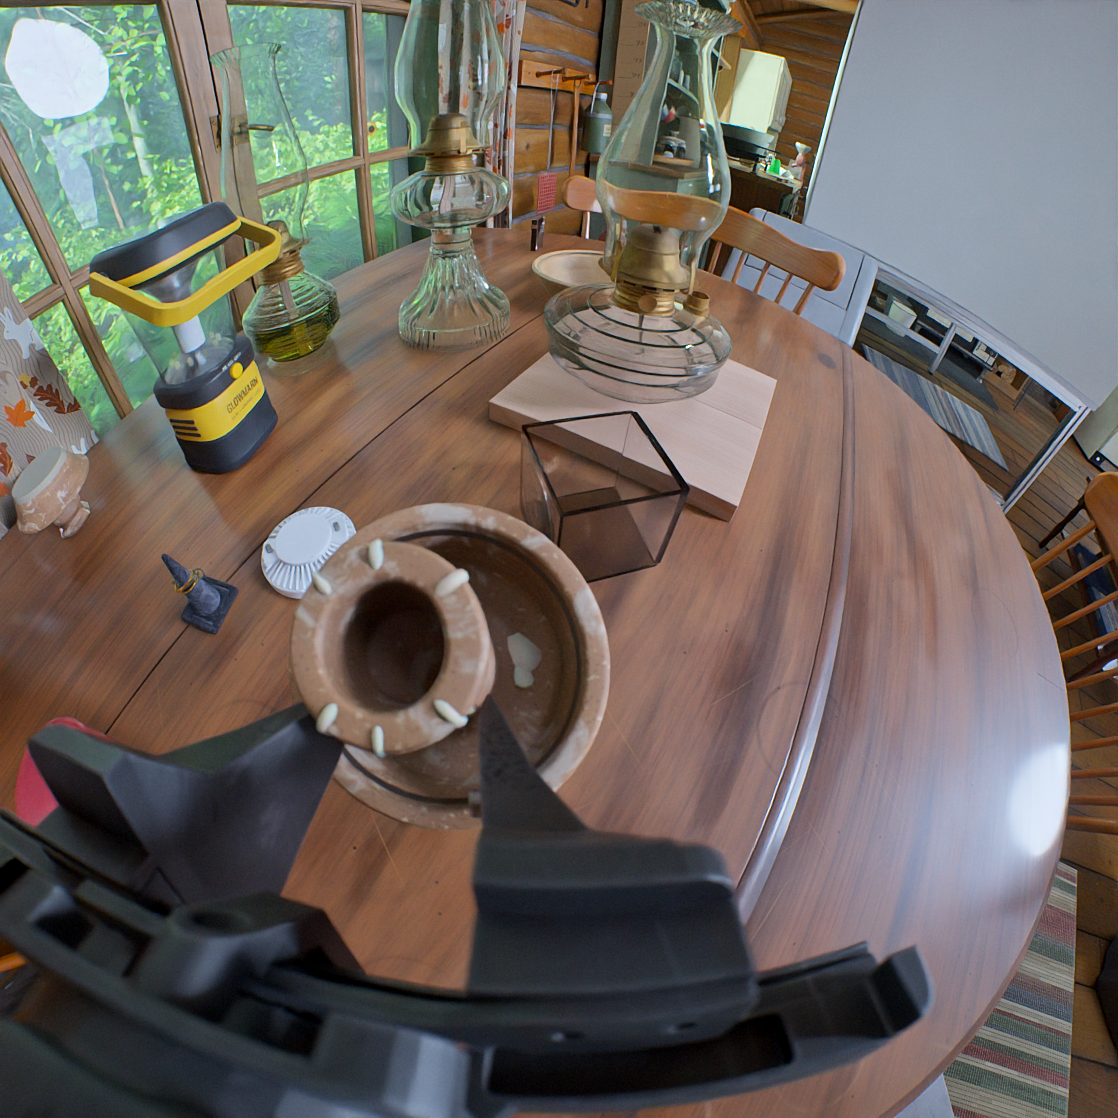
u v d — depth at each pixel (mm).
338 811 213
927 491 409
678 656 284
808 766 239
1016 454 1958
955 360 2746
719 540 343
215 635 267
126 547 302
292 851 82
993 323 902
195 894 50
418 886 193
